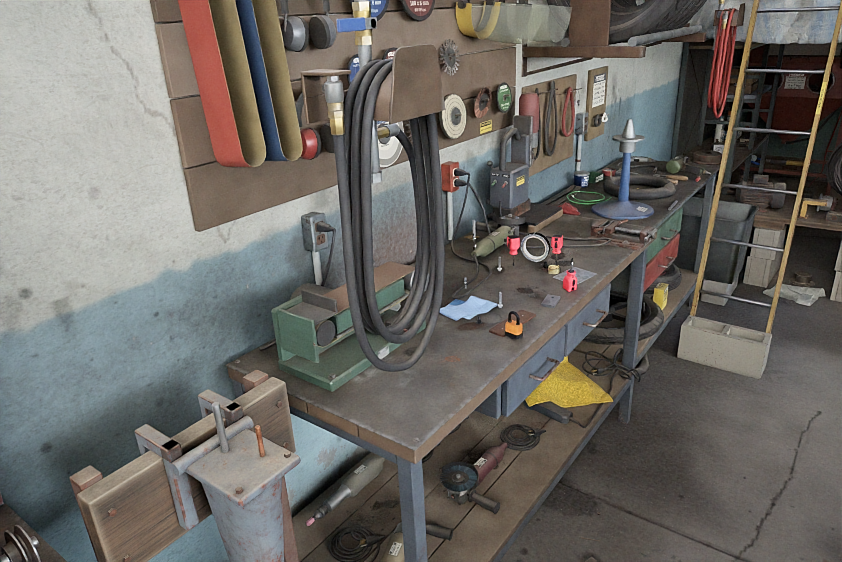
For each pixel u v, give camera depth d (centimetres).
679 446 259.6
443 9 207.0
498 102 240.1
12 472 126.8
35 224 120.9
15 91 113.7
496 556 181.8
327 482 211.4
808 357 317.8
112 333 138.2
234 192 154.3
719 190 317.1
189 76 138.3
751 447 257.0
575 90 303.8
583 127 315.3
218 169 149.2
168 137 139.6
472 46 225.0
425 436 130.9
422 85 93.3
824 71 287.3
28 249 120.8
